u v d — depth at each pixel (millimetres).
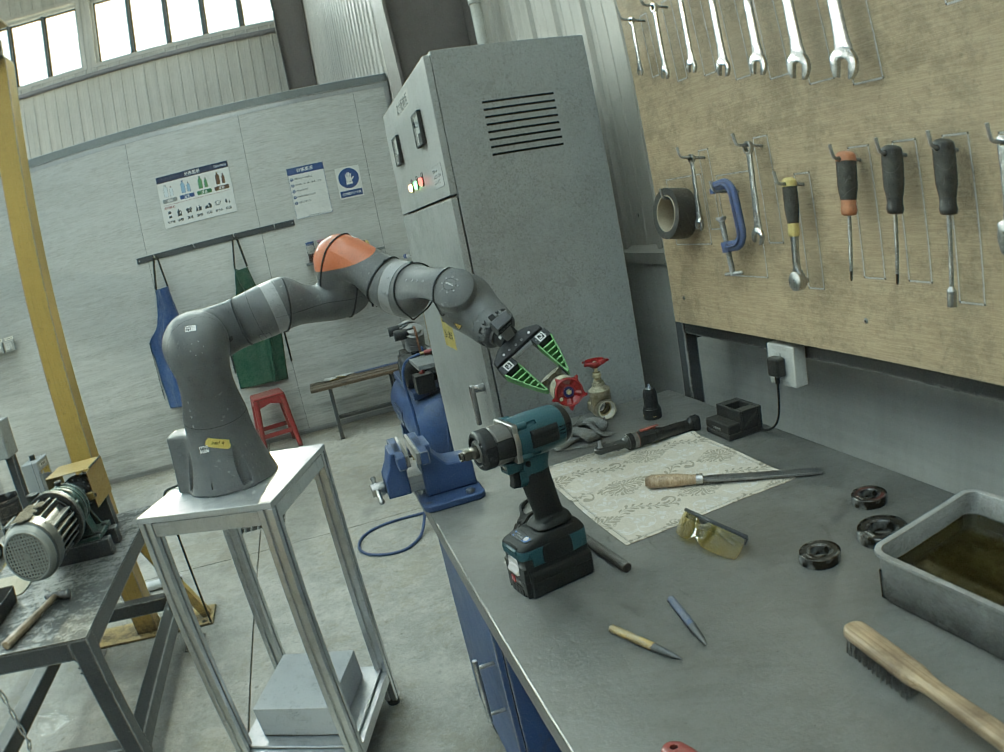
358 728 1759
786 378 1321
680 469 1339
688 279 1592
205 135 5054
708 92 1308
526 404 1886
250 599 2003
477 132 1726
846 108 971
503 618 955
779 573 907
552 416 976
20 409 4941
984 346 833
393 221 5605
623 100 2017
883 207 961
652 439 1493
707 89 1308
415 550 3169
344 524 1942
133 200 4973
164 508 1588
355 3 6087
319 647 1593
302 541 3498
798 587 862
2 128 2218
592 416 1794
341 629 2581
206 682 1653
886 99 885
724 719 661
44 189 4730
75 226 4863
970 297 839
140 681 2354
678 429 1513
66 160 4745
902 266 956
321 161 5357
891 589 756
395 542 3295
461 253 1778
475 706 1999
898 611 746
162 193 5029
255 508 1510
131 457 5288
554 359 1447
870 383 1320
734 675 727
